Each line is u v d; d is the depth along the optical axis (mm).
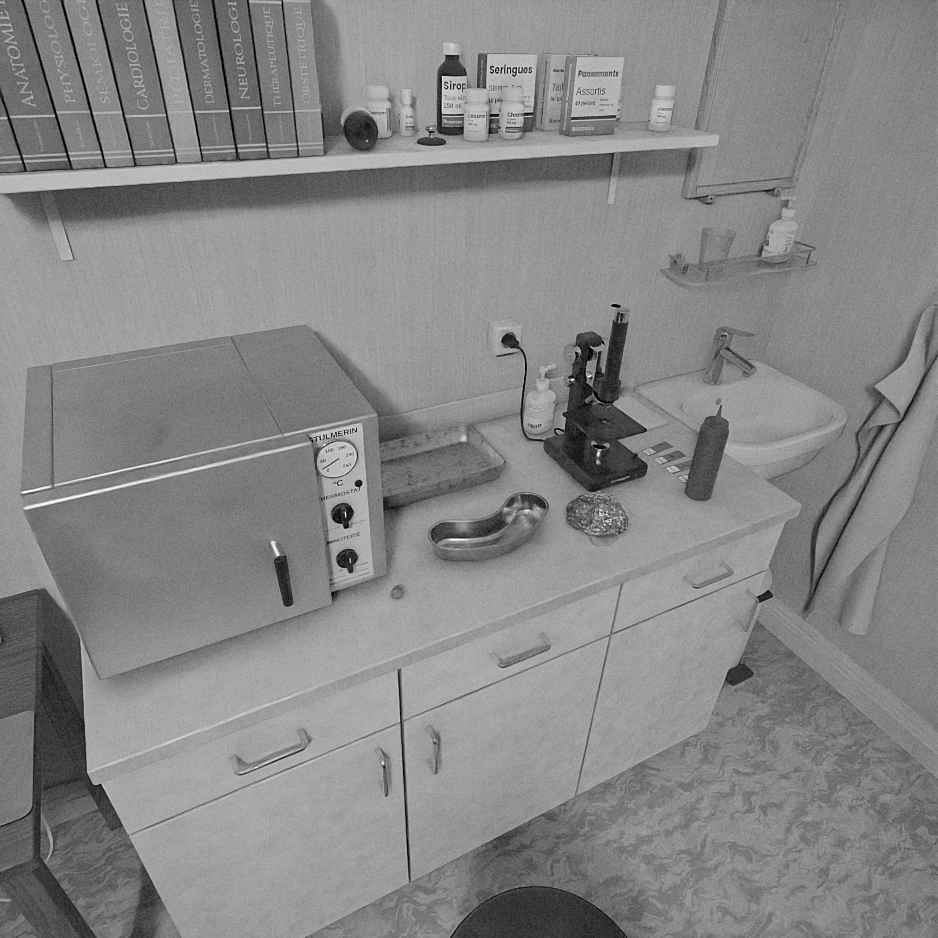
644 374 1799
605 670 1361
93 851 1593
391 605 1082
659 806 1721
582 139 1159
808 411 1799
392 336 1385
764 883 1574
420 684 1094
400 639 1024
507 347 1492
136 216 1061
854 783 1787
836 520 1811
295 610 1016
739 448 1551
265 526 909
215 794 1000
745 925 1500
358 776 1150
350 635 1028
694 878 1579
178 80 843
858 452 1801
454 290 1396
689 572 1310
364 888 1374
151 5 793
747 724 1928
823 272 1766
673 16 1302
